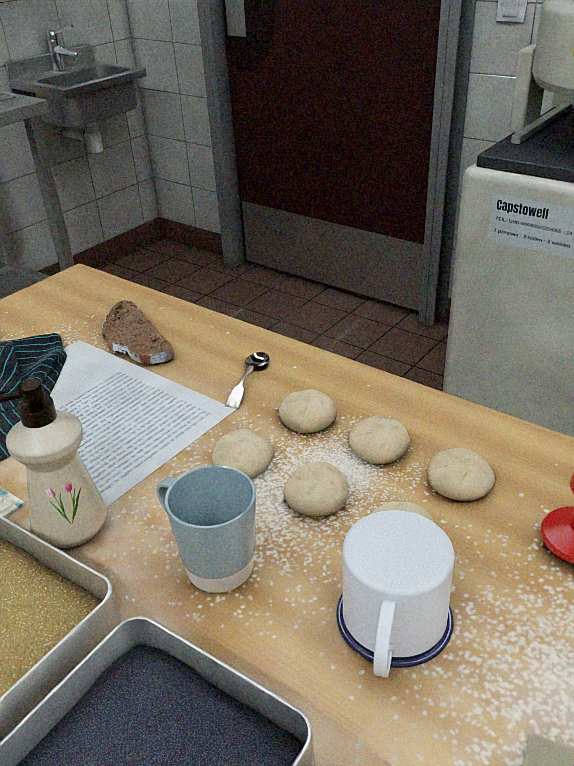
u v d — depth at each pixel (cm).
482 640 60.8
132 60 317.1
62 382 95.4
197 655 55.9
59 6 282.7
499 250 184.1
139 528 73.1
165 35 300.9
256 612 64.1
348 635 61.5
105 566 69.2
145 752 51.7
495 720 55.2
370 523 60.6
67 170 308.1
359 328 281.0
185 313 109.7
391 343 270.9
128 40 312.4
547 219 172.8
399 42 239.4
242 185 311.8
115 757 51.5
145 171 342.3
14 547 68.3
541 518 71.9
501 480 76.6
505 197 176.5
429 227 258.1
